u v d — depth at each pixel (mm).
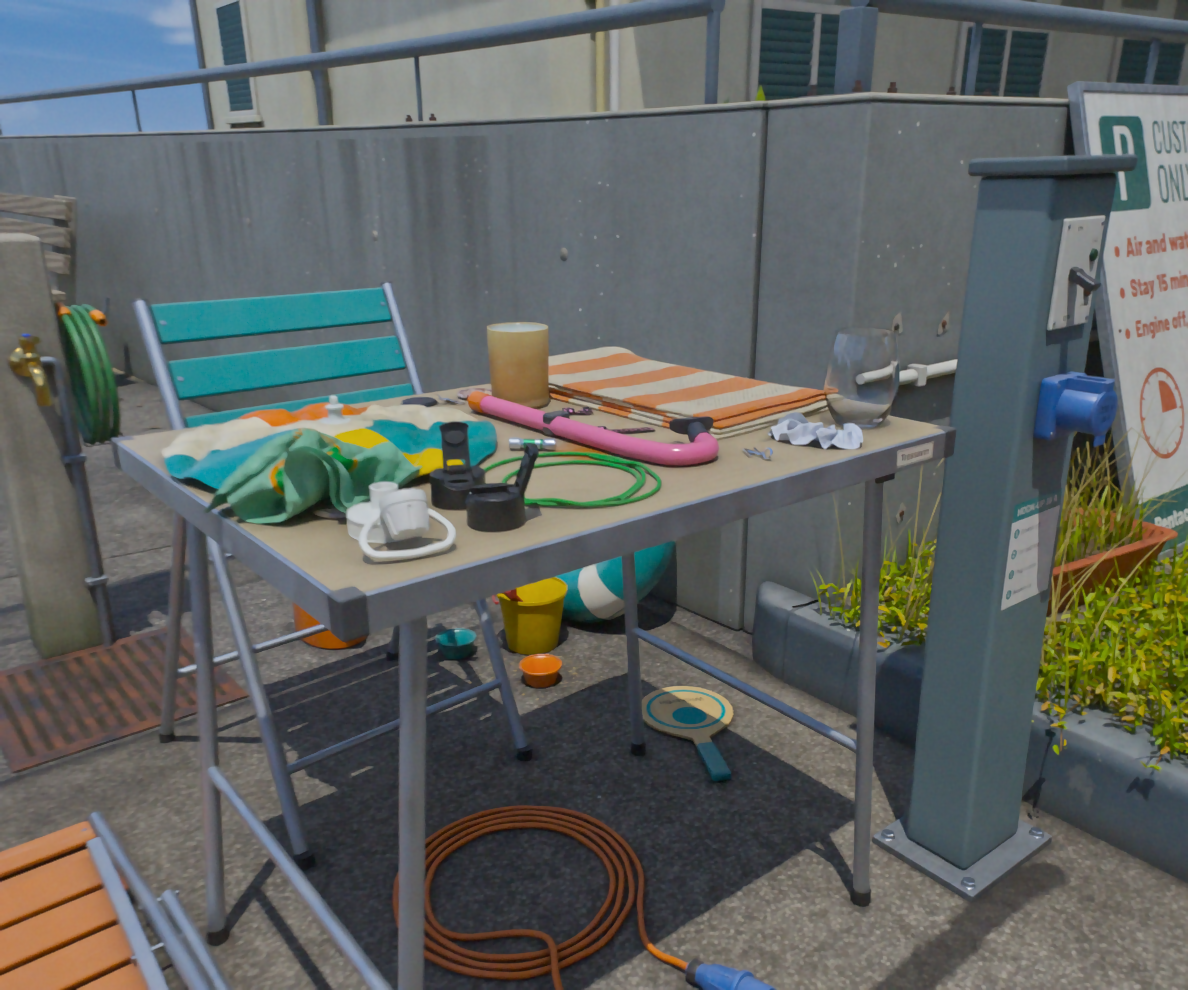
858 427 1159
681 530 954
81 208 5072
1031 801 1676
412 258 2961
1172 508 2313
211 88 12871
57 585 2154
